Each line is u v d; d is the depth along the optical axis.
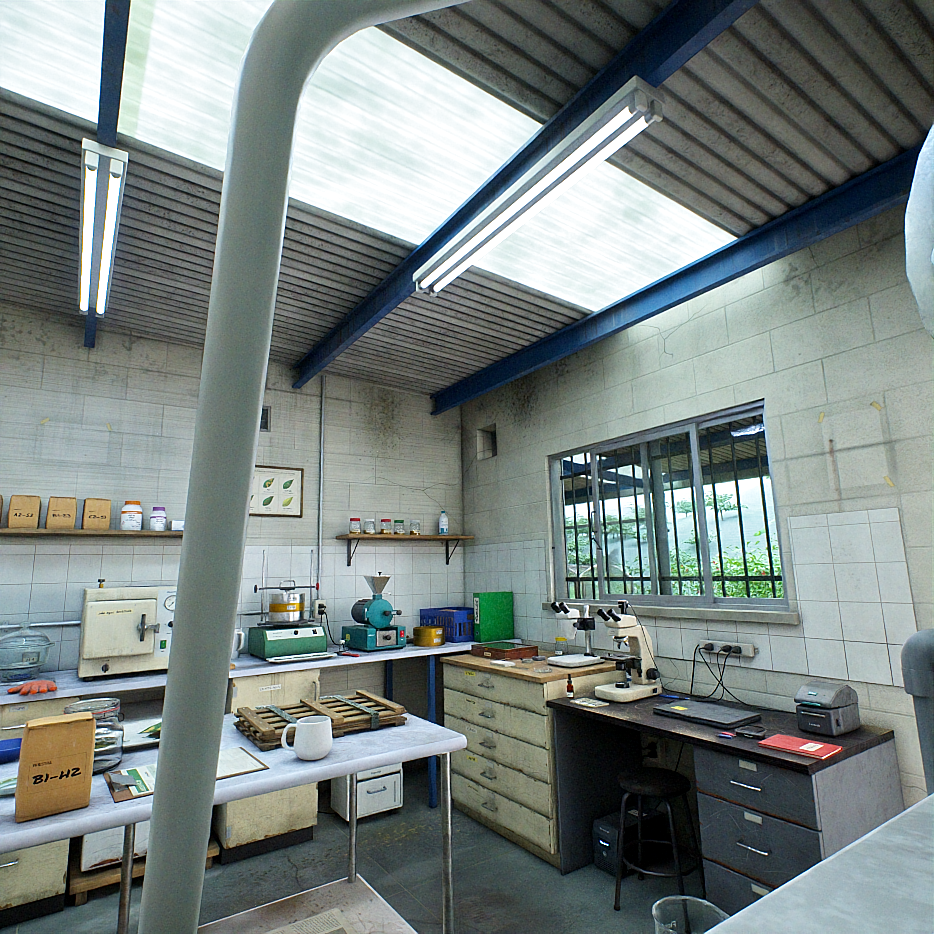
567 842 2.644
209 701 0.109
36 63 1.709
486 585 4.266
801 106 1.825
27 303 3.150
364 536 3.853
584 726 2.810
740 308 2.767
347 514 4.067
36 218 2.435
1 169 2.142
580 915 2.302
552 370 3.855
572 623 3.117
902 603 2.132
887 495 2.204
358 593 4.013
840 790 1.840
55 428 3.192
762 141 1.971
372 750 1.517
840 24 1.555
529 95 1.792
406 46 1.637
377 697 1.896
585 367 3.601
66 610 3.085
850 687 2.127
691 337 2.980
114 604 2.706
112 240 2.189
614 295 3.007
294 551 3.812
